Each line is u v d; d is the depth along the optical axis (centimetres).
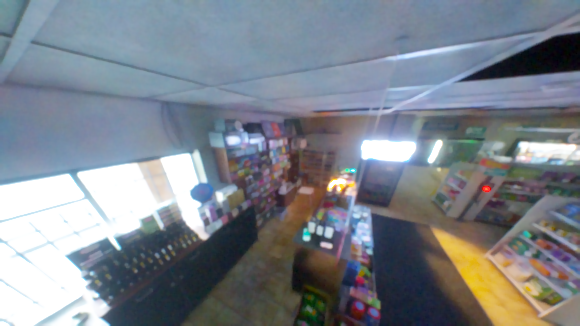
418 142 766.3
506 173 283.1
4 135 80.9
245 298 193.6
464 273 223.7
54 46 43.4
